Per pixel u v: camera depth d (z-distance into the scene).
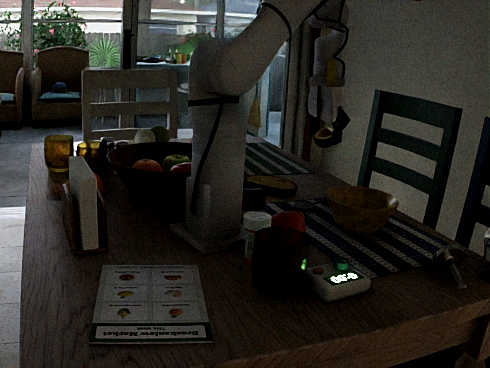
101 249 0.800
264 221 0.770
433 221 1.560
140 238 0.872
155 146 1.223
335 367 0.675
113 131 2.026
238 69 0.767
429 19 2.450
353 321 0.646
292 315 0.656
